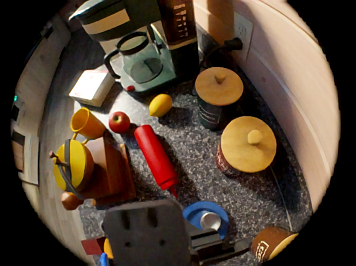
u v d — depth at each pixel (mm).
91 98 470
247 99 359
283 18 149
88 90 492
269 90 281
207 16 401
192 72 465
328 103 131
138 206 71
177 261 57
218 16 340
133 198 363
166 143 415
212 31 425
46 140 1725
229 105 286
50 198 1311
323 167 160
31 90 1692
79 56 2540
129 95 518
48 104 2091
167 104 413
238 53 335
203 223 301
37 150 1563
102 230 306
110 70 414
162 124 443
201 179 357
